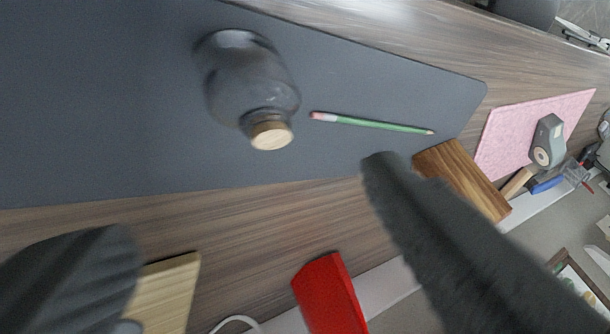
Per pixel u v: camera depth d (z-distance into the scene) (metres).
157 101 0.181
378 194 0.079
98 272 0.053
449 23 0.310
